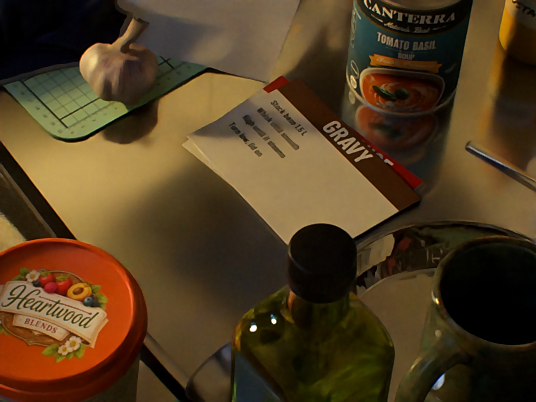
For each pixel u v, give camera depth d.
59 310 0.890
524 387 0.915
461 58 1.141
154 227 1.072
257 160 1.111
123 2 1.212
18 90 1.148
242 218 1.080
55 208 1.080
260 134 1.127
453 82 1.149
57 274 0.906
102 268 0.910
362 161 1.114
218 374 0.928
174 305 1.030
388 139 1.133
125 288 0.901
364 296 1.038
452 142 1.133
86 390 0.864
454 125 1.144
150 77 1.124
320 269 0.699
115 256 1.055
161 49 1.180
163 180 1.100
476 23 1.215
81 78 1.158
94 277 0.906
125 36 1.111
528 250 0.932
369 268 1.040
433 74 1.119
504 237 0.933
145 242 1.064
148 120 1.137
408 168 1.115
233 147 1.118
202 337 1.014
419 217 1.086
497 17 1.220
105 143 1.121
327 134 1.129
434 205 1.093
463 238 1.048
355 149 1.121
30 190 1.060
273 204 1.085
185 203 1.087
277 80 1.165
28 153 1.112
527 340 0.991
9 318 0.885
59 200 1.085
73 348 0.873
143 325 0.892
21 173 1.070
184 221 1.077
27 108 1.137
